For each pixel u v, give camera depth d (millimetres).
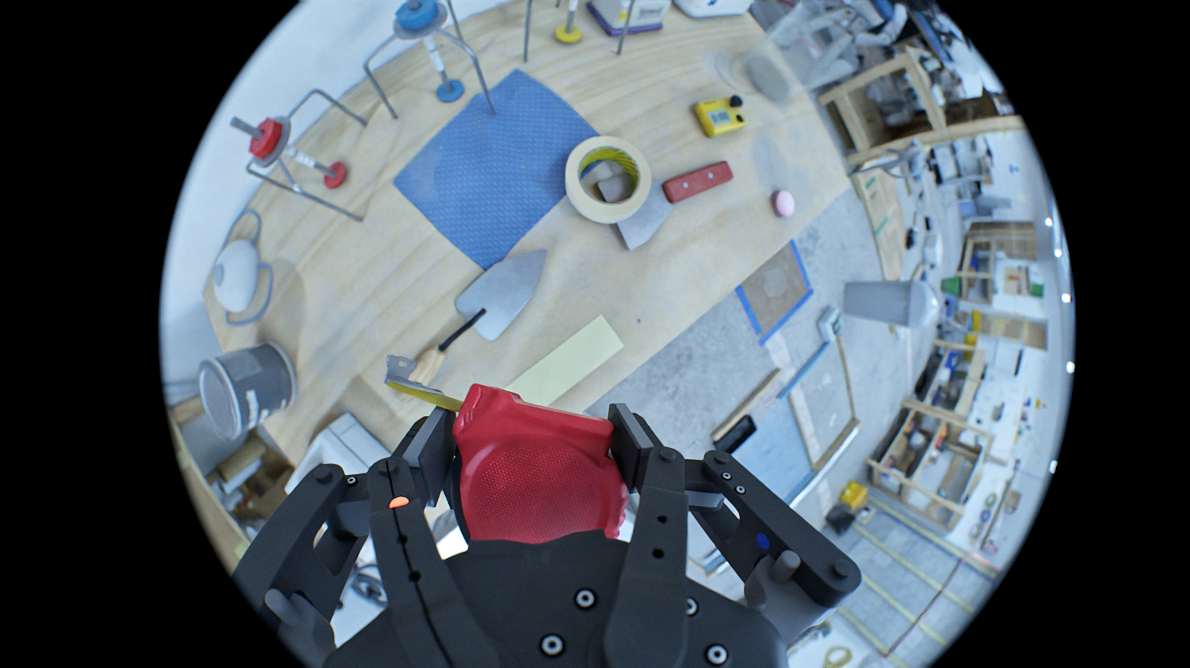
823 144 430
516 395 116
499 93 273
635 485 89
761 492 65
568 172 290
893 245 1785
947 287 2319
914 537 1417
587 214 317
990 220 2382
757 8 825
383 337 286
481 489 82
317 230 234
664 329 390
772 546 50
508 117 282
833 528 2055
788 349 1535
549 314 342
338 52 136
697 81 340
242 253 170
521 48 265
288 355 241
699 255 387
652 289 375
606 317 364
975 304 2510
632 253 359
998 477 998
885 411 2208
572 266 340
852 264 1628
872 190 1596
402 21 112
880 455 2389
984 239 2397
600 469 94
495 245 310
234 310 177
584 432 96
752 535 57
